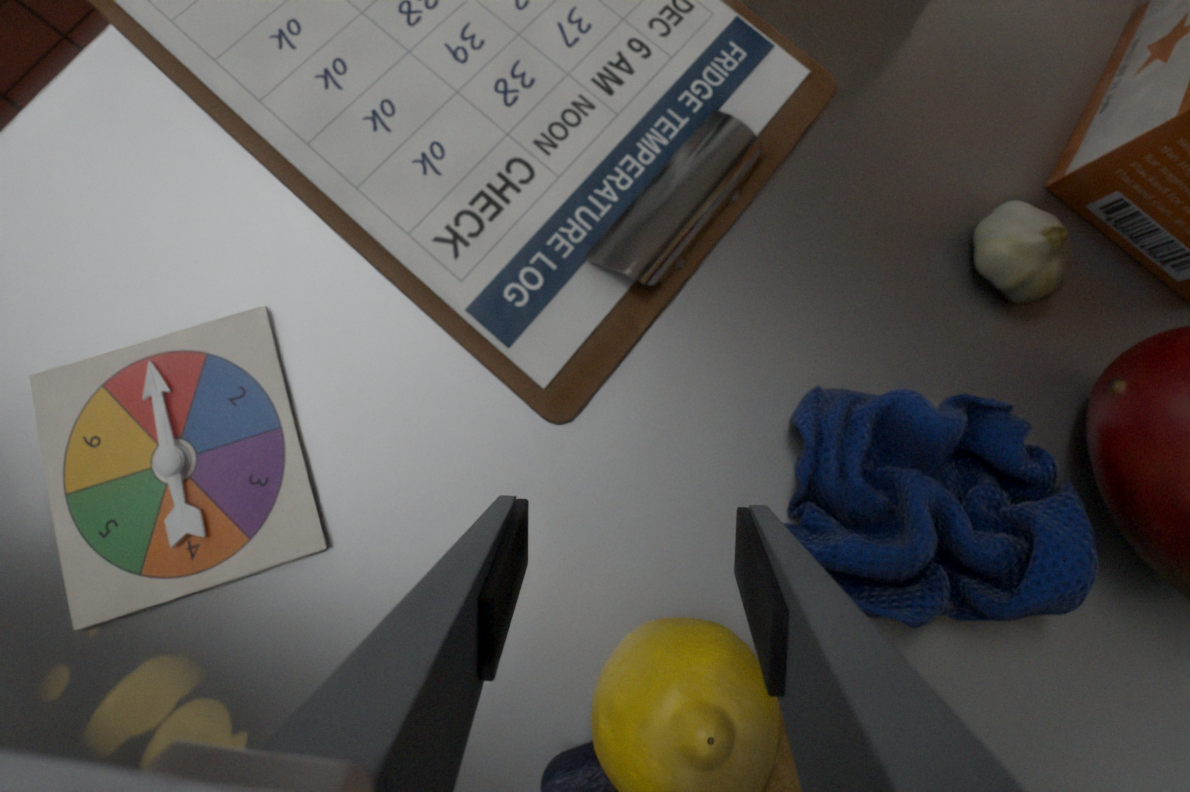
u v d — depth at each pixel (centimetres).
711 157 34.3
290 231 32.6
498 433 31.0
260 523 28.4
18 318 30.0
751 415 32.5
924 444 30.2
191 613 27.5
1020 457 30.3
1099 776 29.3
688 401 32.3
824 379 33.3
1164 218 34.0
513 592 10.5
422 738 6.4
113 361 29.5
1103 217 36.6
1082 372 34.9
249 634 27.6
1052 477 30.2
